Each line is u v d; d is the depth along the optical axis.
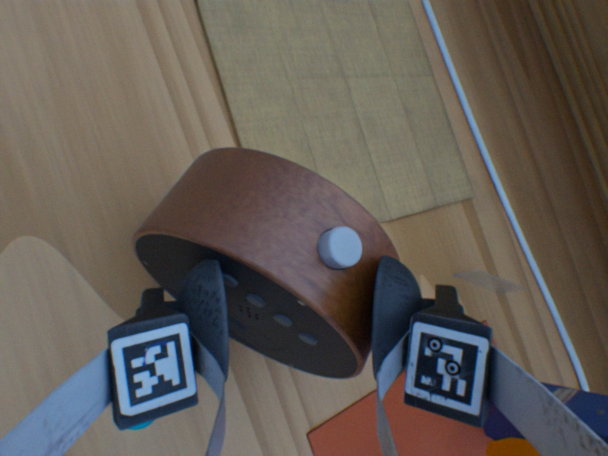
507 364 0.095
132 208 0.208
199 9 0.247
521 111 0.399
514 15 0.431
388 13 0.328
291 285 0.129
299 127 0.263
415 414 0.262
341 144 0.277
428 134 0.321
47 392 0.176
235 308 0.171
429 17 0.355
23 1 0.204
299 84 0.270
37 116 0.196
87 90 0.210
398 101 0.312
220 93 0.246
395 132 0.304
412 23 0.340
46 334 0.180
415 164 0.307
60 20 0.210
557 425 0.077
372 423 0.246
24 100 0.195
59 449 0.082
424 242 0.300
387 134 0.299
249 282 0.140
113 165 0.208
